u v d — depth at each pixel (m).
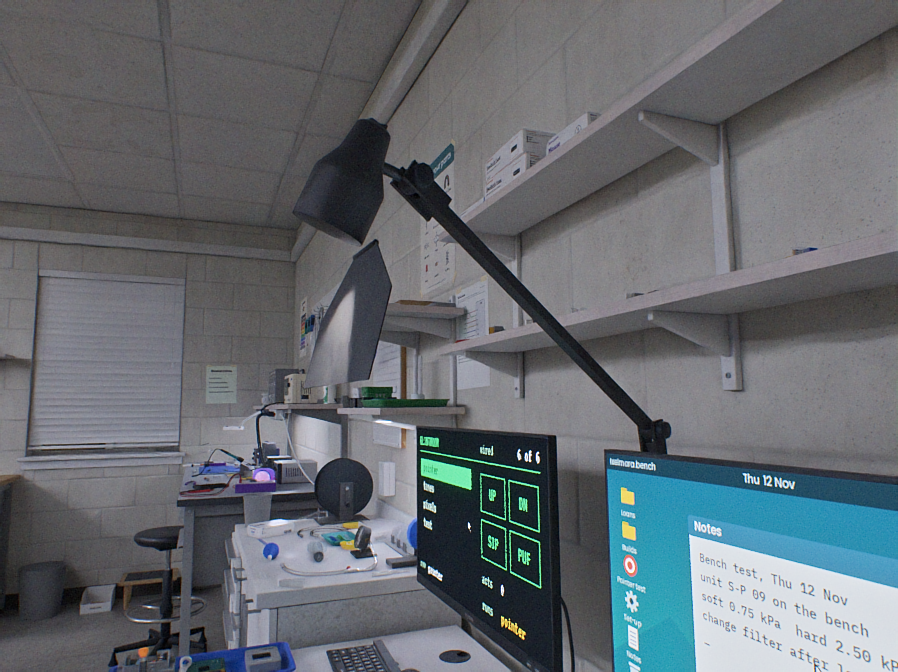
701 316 0.814
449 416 1.725
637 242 1.030
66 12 2.189
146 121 3.022
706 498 0.560
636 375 1.021
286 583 1.453
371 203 0.523
